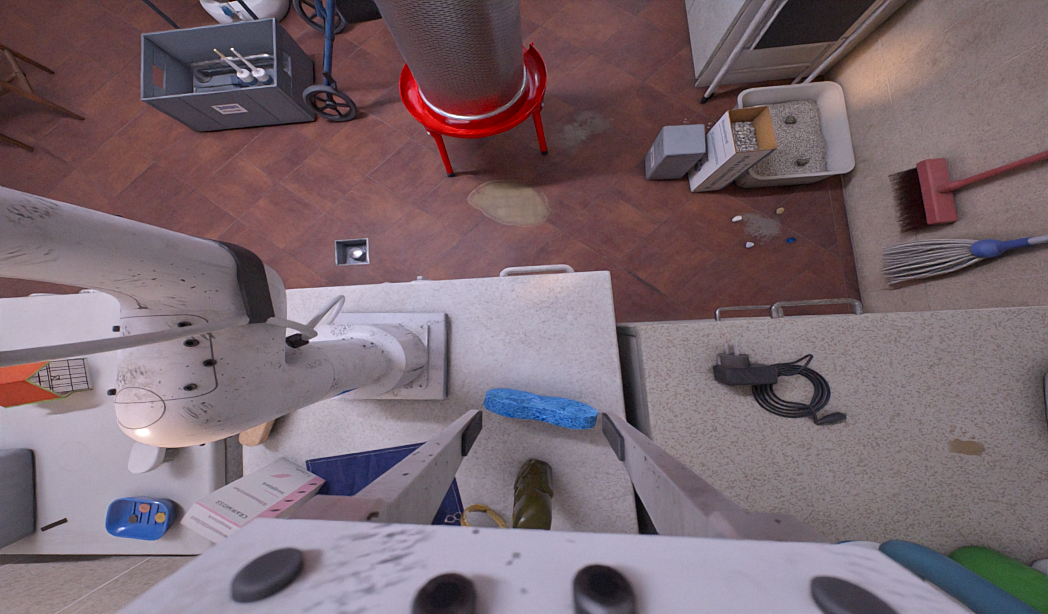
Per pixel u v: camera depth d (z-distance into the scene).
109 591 0.473
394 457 0.454
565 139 1.343
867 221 1.170
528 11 1.397
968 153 0.887
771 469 0.404
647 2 1.360
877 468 0.396
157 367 0.171
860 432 0.400
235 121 1.401
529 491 0.355
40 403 0.496
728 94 1.307
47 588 0.485
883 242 1.123
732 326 0.420
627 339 0.511
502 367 0.453
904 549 0.259
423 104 1.060
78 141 1.516
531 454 0.442
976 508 0.385
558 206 1.325
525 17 1.396
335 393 0.293
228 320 0.176
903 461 0.394
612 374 0.441
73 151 1.514
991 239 0.827
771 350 0.415
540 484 0.377
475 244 1.340
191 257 0.163
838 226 1.239
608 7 1.371
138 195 1.472
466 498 0.444
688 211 1.285
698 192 1.288
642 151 1.316
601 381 0.442
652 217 1.293
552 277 0.457
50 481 0.486
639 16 1.358
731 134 1.000
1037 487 0.382
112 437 0.483
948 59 0.910
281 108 1.335
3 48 1.406
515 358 0.453
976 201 0.880
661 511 0.078
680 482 0.072
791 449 0.404
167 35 1.280
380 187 1.388
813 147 1.219
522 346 0.453
